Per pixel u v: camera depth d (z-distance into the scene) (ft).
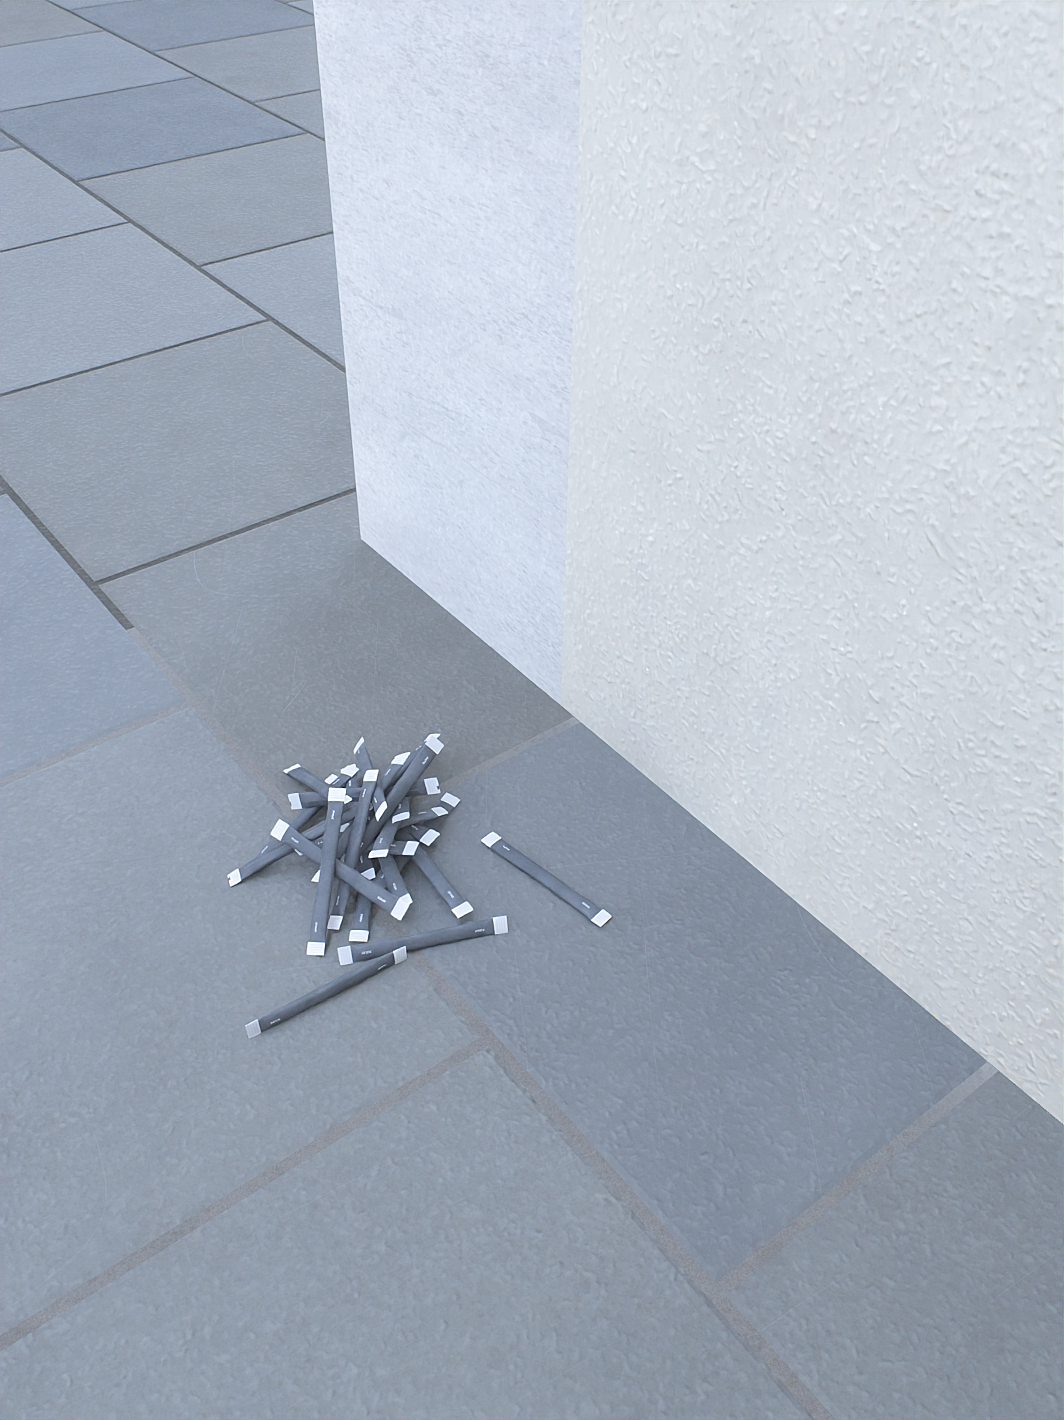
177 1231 2.316
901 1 1.836
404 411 3.464
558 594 3.204
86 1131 2.458
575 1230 2.320
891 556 2.269
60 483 4.228
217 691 3.441
